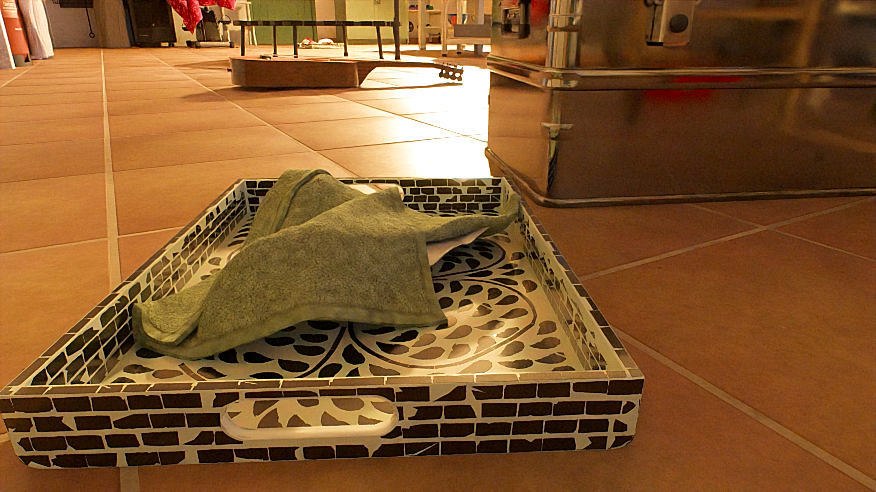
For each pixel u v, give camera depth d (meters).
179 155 1.078
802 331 0.464
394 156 1.078
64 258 0.601
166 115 1.552
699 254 0.620
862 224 0.717
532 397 0.315
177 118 1.504
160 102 1.811
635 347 0.440
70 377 0.348
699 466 0.321
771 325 0.473
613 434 0.328
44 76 2.691
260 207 0.551
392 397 0.310
